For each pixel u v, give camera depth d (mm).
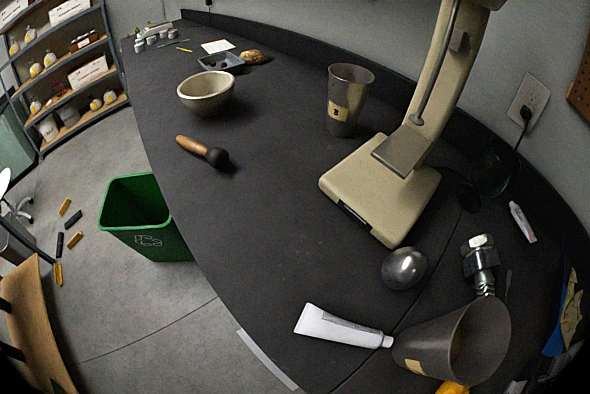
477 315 128
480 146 416
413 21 435
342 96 404
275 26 836
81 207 1175
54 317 497
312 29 708
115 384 383
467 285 238
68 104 1563
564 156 214
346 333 196
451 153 466
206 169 404
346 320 215
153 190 948
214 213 339
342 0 557
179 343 716
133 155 1610
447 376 76
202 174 395
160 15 2107
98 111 1906
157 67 774
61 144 1654
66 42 1366
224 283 260
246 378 633
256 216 340
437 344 110
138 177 870
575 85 137
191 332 776
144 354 611
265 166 416
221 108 516
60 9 932
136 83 676
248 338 241
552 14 128
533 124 280
